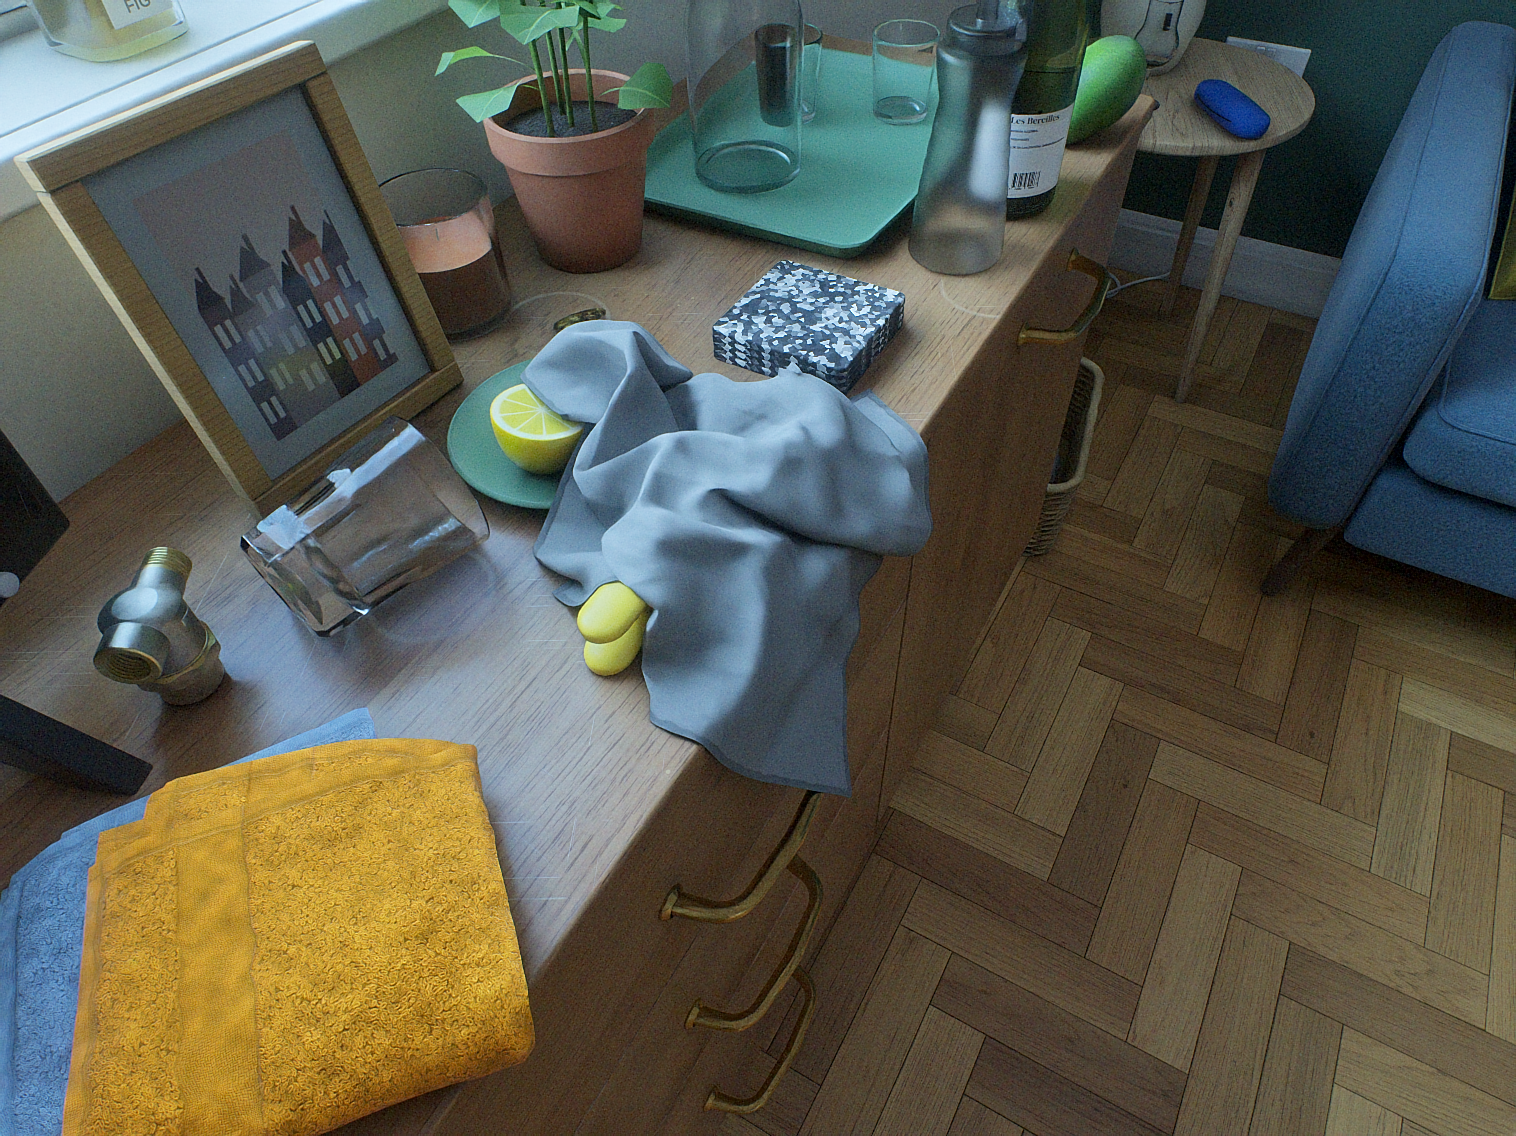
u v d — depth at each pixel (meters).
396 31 0.684
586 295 0.737
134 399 0.641
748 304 0.682
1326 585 1.583
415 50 0.735
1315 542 1.476
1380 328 1.178
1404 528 1.333
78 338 0.597
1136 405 1.894
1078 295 0.990
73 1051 0.347
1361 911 1.227
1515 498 1.214
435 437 0.631
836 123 0.914
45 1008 0.369
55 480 0.615
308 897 0.379
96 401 0.620
